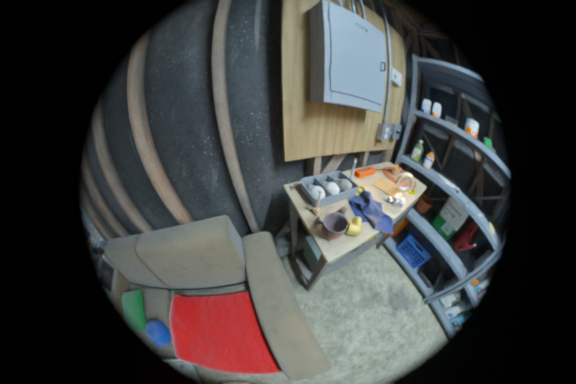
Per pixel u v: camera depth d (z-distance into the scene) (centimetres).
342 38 20.1
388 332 37.3
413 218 74.1
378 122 60.1
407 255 86.9
